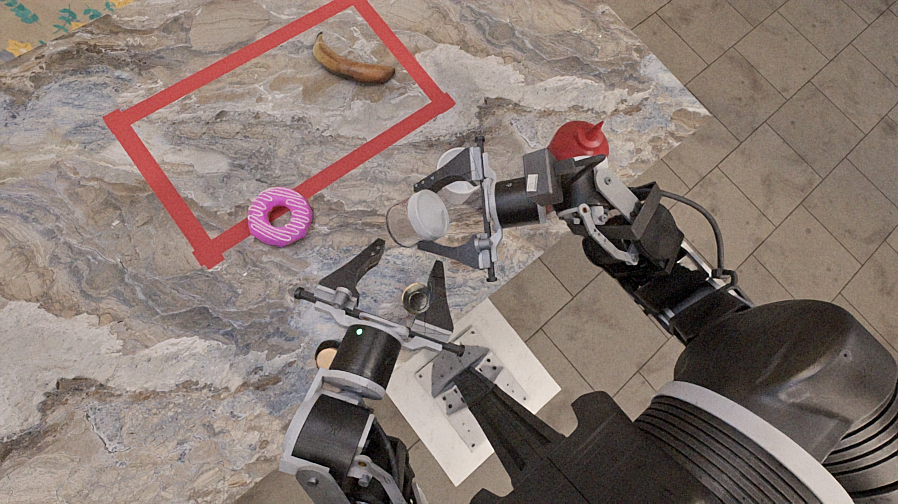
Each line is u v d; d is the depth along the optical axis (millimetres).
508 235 621
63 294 537
